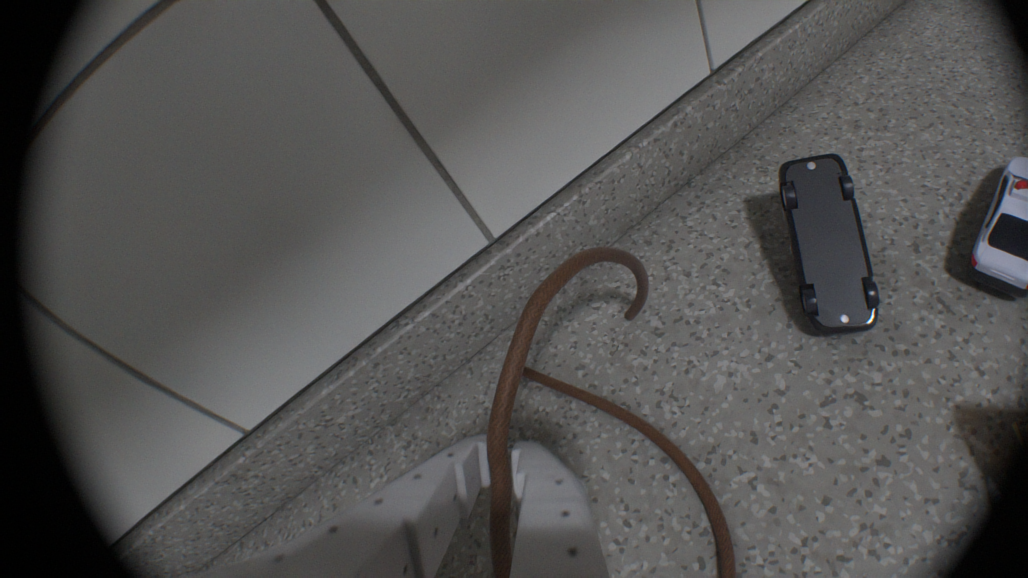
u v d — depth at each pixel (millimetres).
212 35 129
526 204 220
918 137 216
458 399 229
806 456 152
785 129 259
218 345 176
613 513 166
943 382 146
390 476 215
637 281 178
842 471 143
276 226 167
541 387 215
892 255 184
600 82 208
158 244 148
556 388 206
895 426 145
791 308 190
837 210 177
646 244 246
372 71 162
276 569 59
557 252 237
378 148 173
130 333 156
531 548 67
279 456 210
